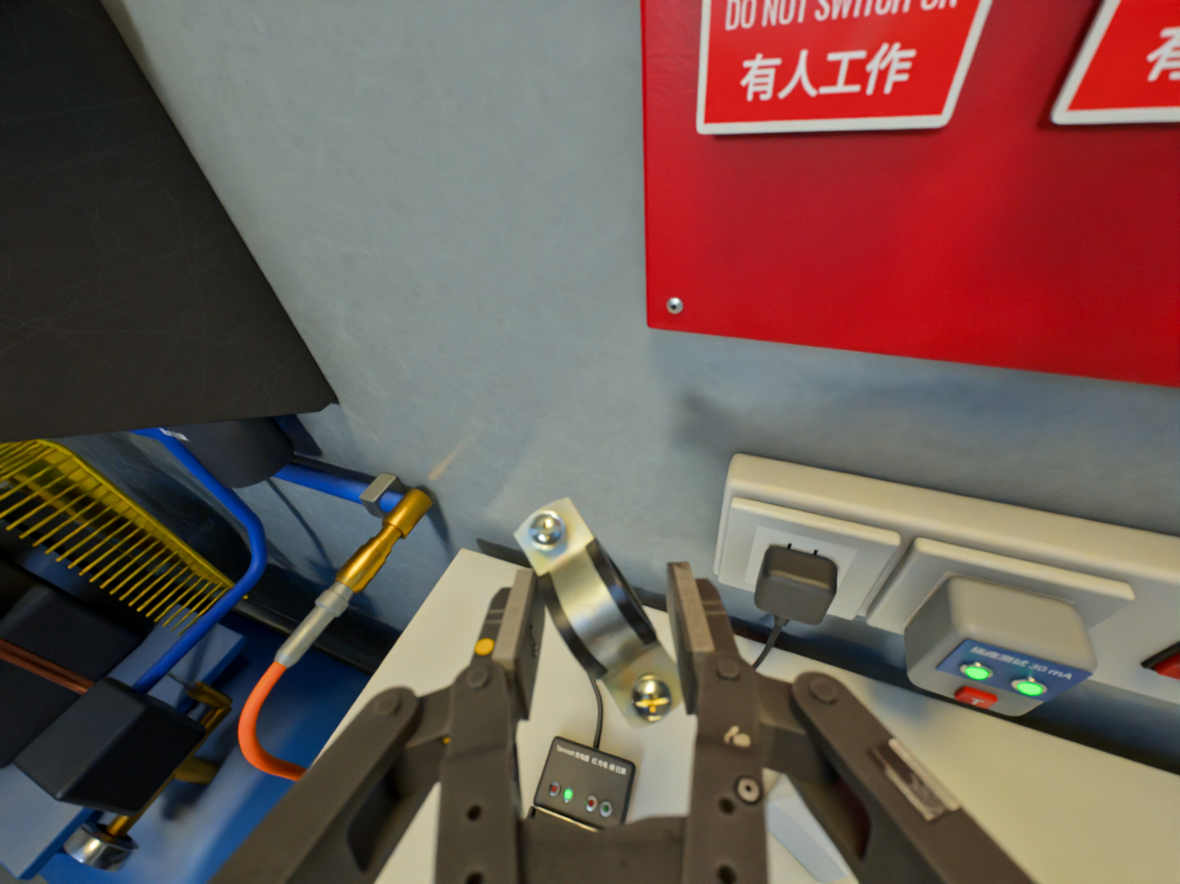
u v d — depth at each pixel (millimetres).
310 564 828
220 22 214
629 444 302
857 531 231
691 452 286
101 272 248
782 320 197
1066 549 205
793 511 243
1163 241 137
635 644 125
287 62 215
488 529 464
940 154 143
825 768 93
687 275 199
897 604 253
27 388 230
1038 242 148
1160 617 206
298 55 211
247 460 416
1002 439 208
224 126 253
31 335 228
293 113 232
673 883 67
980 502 227
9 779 589
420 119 209
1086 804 280
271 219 287
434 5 177
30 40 211
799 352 216
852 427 232
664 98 160
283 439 447
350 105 217
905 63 120
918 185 150
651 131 168
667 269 201
